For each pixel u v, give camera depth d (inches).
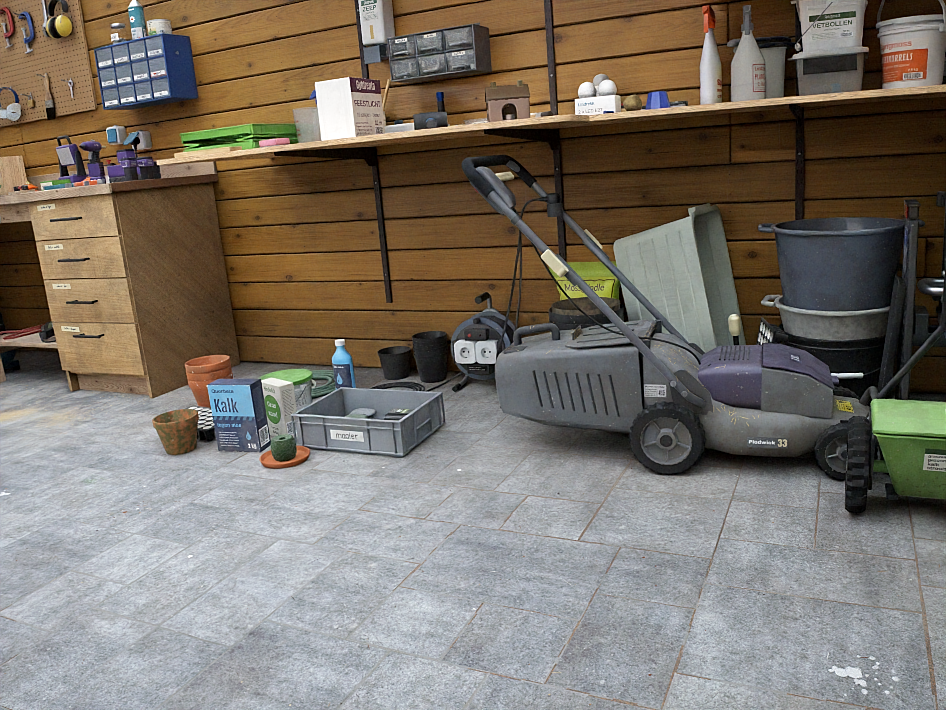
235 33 129.45
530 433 97.64
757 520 70.36
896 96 79.23
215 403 98.73
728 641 53.66
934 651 50.13
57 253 128.38
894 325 80.42
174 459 98.91
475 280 122.43
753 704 47.25
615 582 62.49
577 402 85.33
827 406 77.27
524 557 67.68
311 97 118.48
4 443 111.02
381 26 113.77
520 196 115.22
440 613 60.27
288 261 136.91
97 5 141.09
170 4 133.75
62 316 131.95
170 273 130.72
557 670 52.34
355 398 107.08
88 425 116.40
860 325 87.20
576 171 110.59
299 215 133.34
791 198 99.26
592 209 111.41
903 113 91.36
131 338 125.63
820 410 77.54
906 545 63.50
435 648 55.90
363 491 84.47
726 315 105.48
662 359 81.31
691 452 79.93
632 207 108.86
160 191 128.02
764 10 94.86
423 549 70.64
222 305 142.17
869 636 52.50
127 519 81.98
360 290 131.89
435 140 118.79
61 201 124.73
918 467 65.00
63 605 65.48
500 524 74.18
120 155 133.48
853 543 64.72
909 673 48.37
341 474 89.69
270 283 140.07
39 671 56.35
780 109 97.07
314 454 96.74
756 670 50.36
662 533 69.66
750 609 57.10
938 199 81.33
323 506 81.49
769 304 94.45
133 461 99.37
